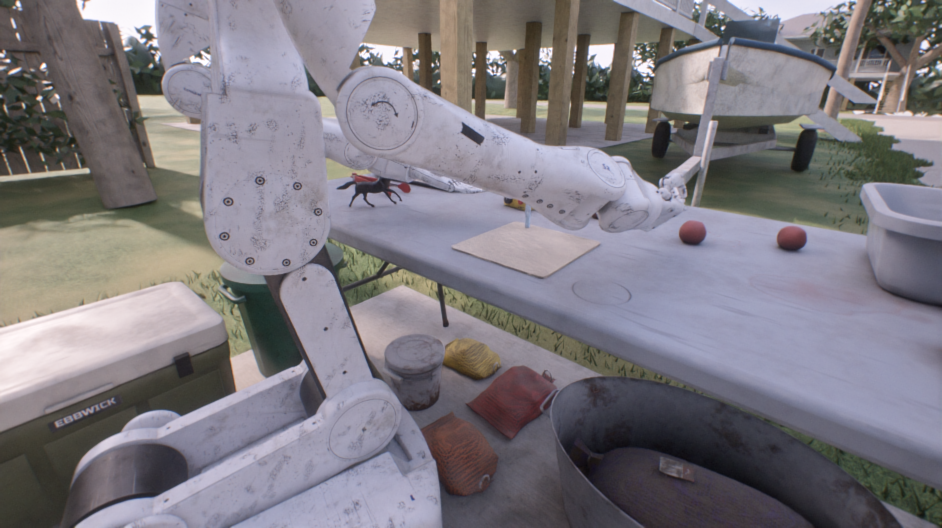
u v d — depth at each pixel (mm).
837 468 890
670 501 880
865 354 488
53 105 4732
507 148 480
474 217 988
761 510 851
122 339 1079
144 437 699
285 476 685
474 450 1167
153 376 1069
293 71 524
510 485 1138
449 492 1102
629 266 724
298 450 683
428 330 1865
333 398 726
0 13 4286
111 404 1013
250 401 782
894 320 564
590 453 1075
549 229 898
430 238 842
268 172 530
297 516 660
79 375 952
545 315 598
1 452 882
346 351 716
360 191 1026
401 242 817
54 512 987
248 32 509
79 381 953
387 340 1785
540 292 624
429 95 423
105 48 4918
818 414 409
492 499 1098
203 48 698
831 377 446
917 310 591
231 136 495
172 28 663
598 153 556
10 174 4608
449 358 1606
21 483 923
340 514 664
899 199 791
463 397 1462
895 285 624
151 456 671
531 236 852
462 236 857
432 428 1319
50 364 978
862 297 627
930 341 516
